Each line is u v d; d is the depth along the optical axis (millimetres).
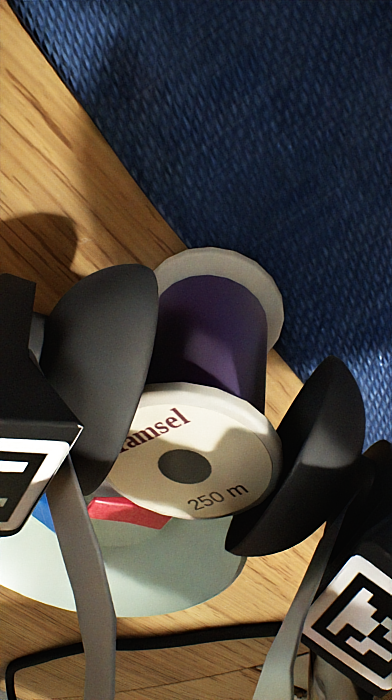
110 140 102
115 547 176
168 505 96
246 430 81
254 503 93
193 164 103
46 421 53
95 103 97
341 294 119
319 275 116
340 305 120
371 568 62
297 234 111
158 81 94
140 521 156
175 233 114
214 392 80
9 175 108
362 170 102
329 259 114
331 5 83
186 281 111
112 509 149
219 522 144
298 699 278
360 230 109
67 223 114
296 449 112
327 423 79
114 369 72
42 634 246
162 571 170
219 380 88
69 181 109
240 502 93
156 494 95
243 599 204
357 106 94
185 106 97
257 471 87
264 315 114
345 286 118
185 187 106
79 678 284
